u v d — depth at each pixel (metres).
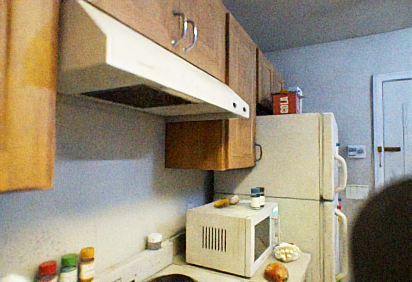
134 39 0.593
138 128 1.174
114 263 1.042
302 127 1.495
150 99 0.925
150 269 1.133
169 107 1.078
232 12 1.860
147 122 1.228
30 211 0.769
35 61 0.462
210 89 0.822
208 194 1.755
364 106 2.177
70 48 0.514
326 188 1.424
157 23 0.764
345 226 1.405
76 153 0.902
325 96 2.315
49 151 0.502
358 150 2.145
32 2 0.460
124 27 0.621
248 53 1.480
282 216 1.521
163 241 1.321
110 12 0.611
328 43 2.324
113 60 0.480
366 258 0.192
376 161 2.110
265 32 2.158
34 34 0.462
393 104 2.090
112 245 1.035
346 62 2.253
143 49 0.576
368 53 2.183
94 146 0.967
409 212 0.182
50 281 0.754
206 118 1.221
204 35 1.020
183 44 0.885
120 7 0.639
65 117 0.868
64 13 0.527
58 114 0.847
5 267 0.715
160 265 1.194
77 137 0.906
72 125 0.890
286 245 1.307
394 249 0.176
